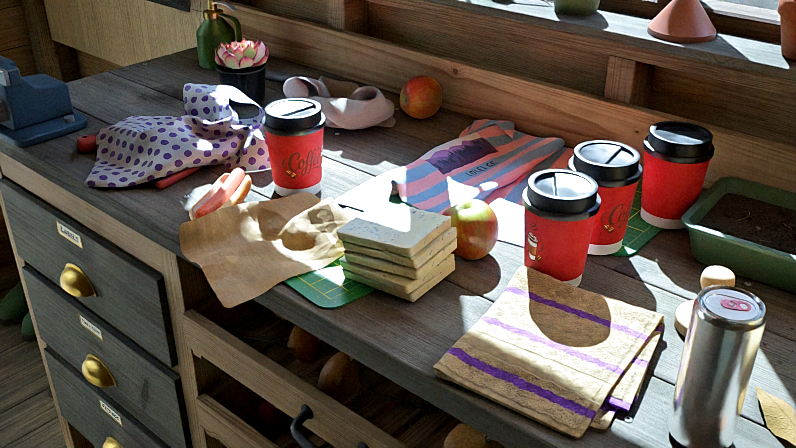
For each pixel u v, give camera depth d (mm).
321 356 1153
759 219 998
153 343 1265
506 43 1399
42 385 2127
